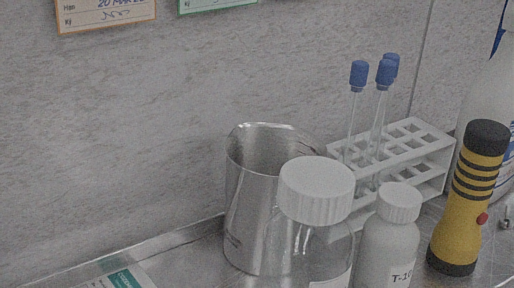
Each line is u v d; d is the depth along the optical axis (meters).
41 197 0.541
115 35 0.512
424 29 0.746
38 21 0.469
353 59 0.696
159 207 0.628
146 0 0.497
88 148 0.546
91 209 0.579
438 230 0.584
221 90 0.605
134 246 0.561
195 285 0.552
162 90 0.564
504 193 0.704
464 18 0.783
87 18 0.475
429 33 0.755
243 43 0.594
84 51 0.502
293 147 0.587
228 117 0.626
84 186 0.562
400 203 0.503
